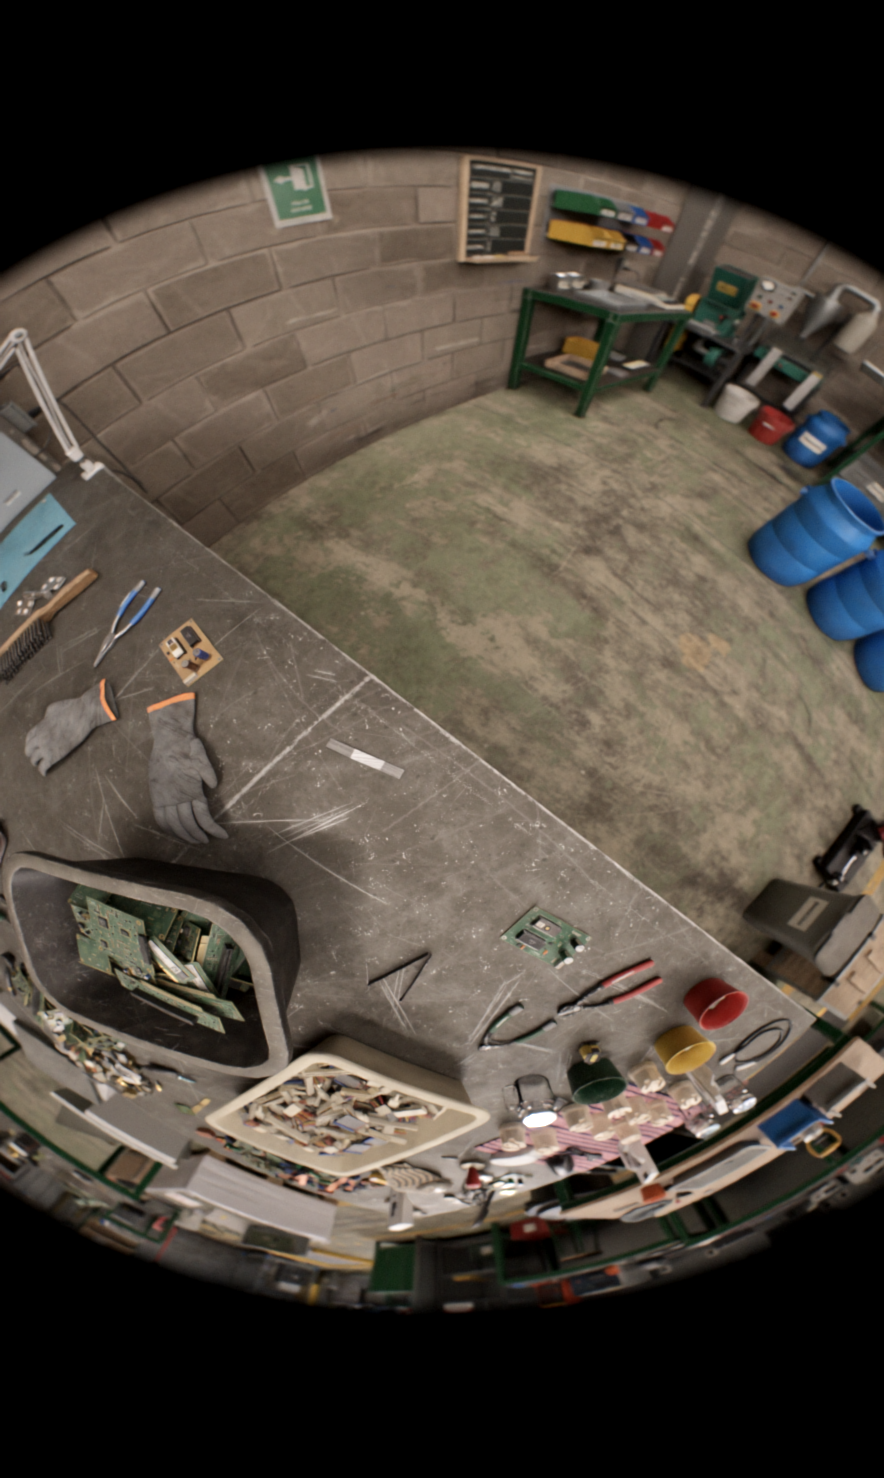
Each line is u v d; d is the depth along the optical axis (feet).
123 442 2.295
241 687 1.490
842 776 4.298
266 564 4.617
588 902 1.395
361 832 1.428
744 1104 0.921
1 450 1.118
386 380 3.678
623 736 4.366
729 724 4.384
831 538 3.146
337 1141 1.008
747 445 5.076
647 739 4.362
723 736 4.367
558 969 1.360
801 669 4.481
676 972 1.347
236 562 4.627
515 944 1.366
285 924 1.203
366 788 1.447
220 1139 1.126
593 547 4.650
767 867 4.162
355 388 3.557
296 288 1.549
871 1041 2.901
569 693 4.420
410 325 2.775
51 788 1.435
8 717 1.477
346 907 1.393
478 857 1.418
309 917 1.387
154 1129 2.044
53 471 1.695
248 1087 1.246
